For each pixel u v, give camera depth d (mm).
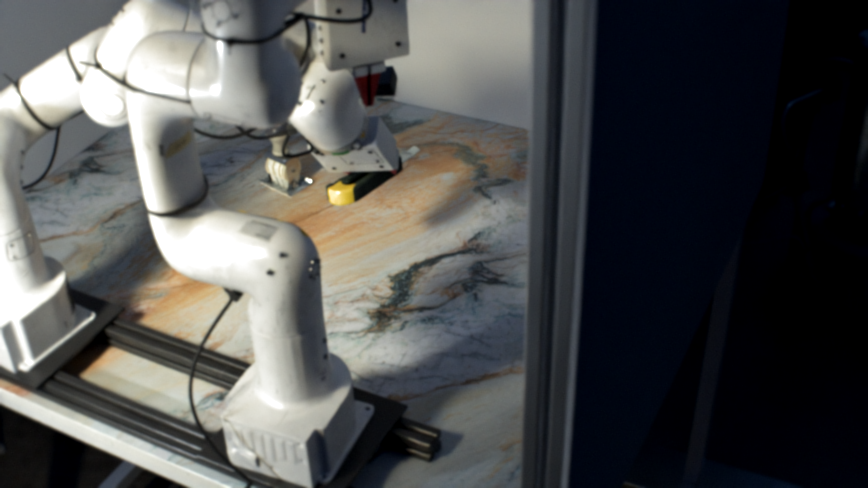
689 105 1019
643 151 892
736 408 2517
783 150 2571
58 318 1368
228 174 1777
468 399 1326
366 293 1505
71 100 1336
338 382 1197
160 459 1266
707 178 1203
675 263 1148
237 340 1435
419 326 1443
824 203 2868
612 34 731
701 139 1115
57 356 1365
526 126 1851
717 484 2325
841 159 2657
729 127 1260
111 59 1181
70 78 1317
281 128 1667
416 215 1656
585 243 796
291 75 963
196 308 1494
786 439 2425
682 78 963
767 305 2820
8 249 1298
